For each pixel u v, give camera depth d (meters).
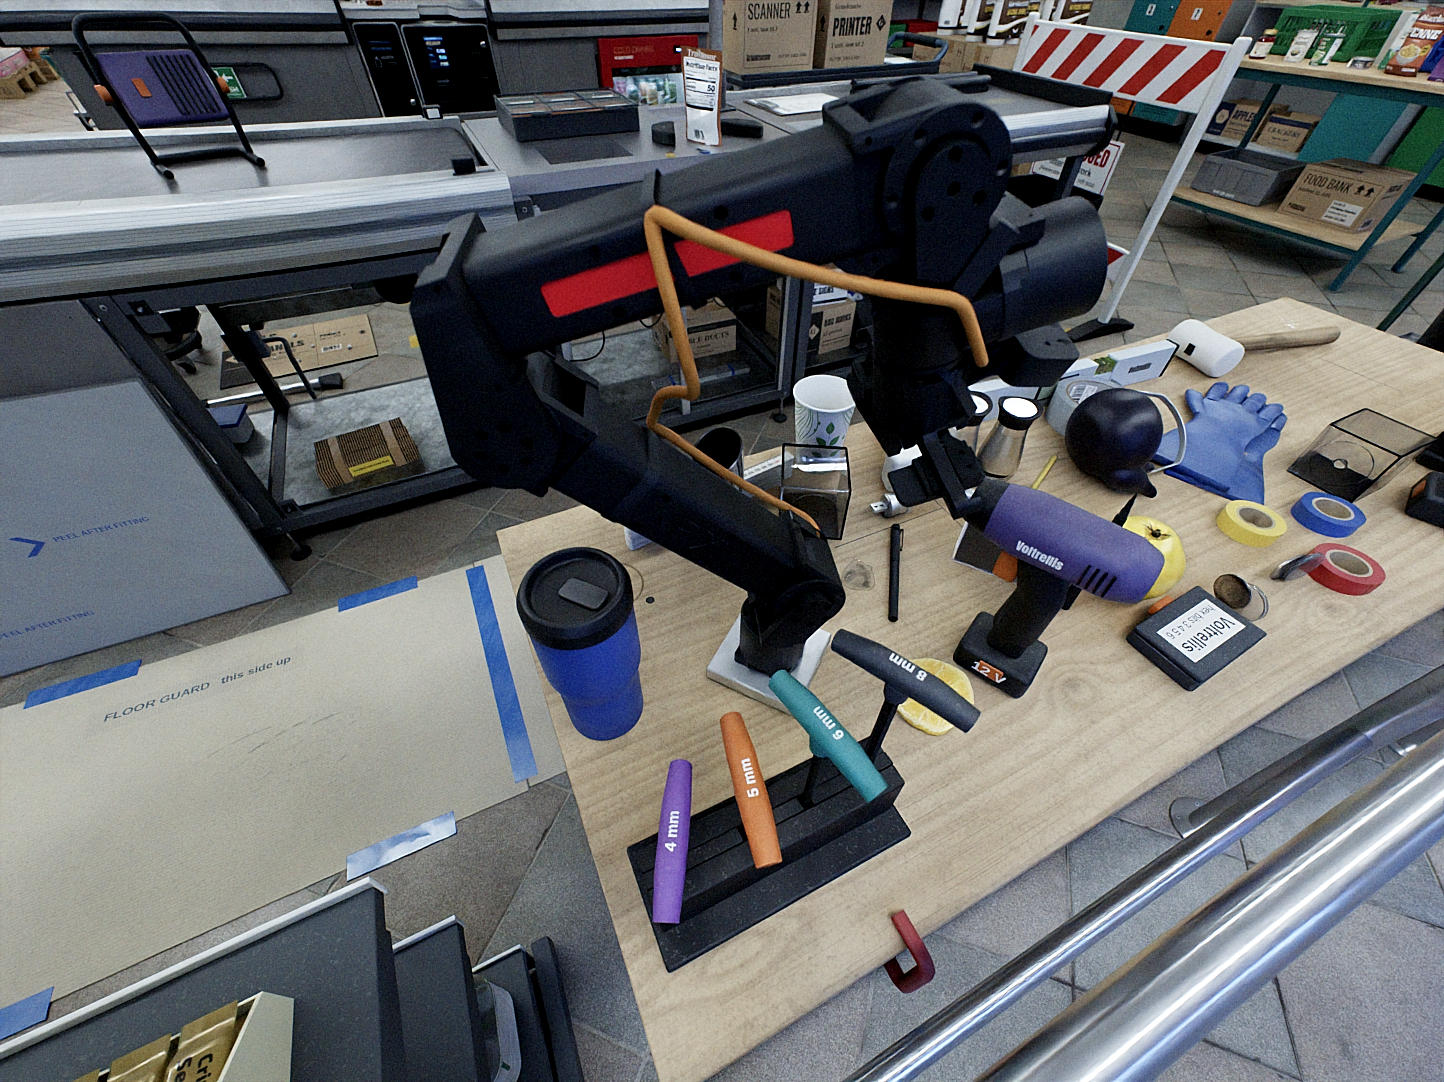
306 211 1.162
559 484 0.362
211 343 2.503
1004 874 0.454
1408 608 0.639
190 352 2.448
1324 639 0.609
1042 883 1.133
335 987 0.458
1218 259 3.302
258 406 2.193
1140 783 0.504
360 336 2.550
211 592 1.500
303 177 1.290
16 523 1.270
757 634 0.513
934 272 0.285
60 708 1.356
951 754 0.520
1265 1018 1.004
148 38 2.769
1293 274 3.159
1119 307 2.872
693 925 0.421
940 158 0.249
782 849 0.408
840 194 0.265
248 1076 0.387
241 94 2.999
